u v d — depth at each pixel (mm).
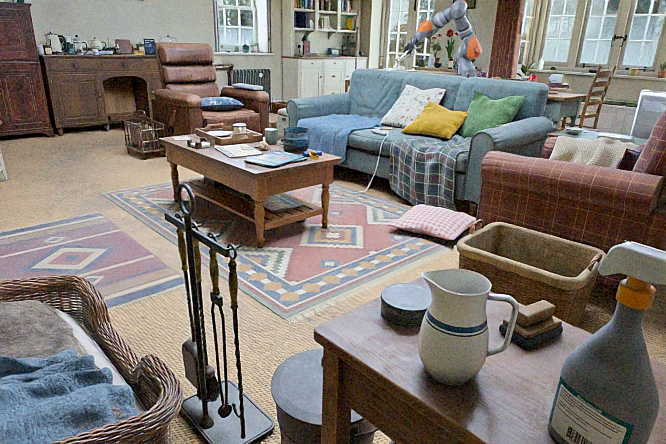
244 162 2585
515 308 629
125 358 1293
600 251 1943
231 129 3416
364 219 3087
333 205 3335
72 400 996
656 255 459
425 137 3466
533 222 2213
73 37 5601
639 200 1833
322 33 8084
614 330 502
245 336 1838
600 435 521
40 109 5191
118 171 4041
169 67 4614
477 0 6687
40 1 5278
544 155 2759
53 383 1033
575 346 773
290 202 2909
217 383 1406
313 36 7974
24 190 3478
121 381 1234
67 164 4217
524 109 3348
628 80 6280
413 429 707
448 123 3424
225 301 2080
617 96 6420
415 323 810
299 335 1855
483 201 2383
